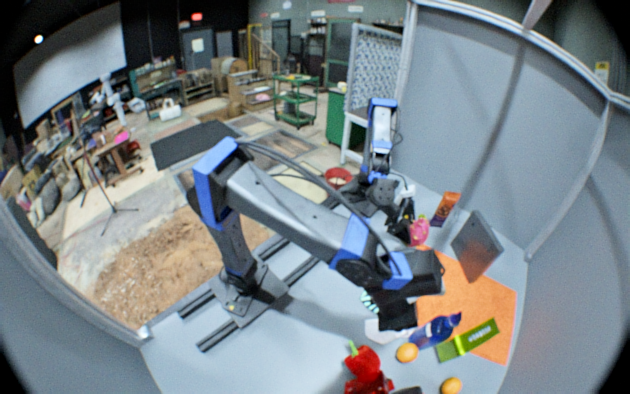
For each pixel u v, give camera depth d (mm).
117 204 2098
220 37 6188
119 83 4530
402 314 329
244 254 455
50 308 140
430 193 1018
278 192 296
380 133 641
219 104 4702
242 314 527
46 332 92
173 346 452
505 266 669
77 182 2208
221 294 574
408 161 1065
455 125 792
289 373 447
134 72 4510
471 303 570
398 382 415
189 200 321
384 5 3400
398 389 399
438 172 963
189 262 1651
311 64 5812
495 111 622
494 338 451
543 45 295
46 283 156
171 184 2428
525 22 277
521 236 715
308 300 617
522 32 338
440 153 911
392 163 1145
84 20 2103
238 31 6628
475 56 569
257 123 3786
